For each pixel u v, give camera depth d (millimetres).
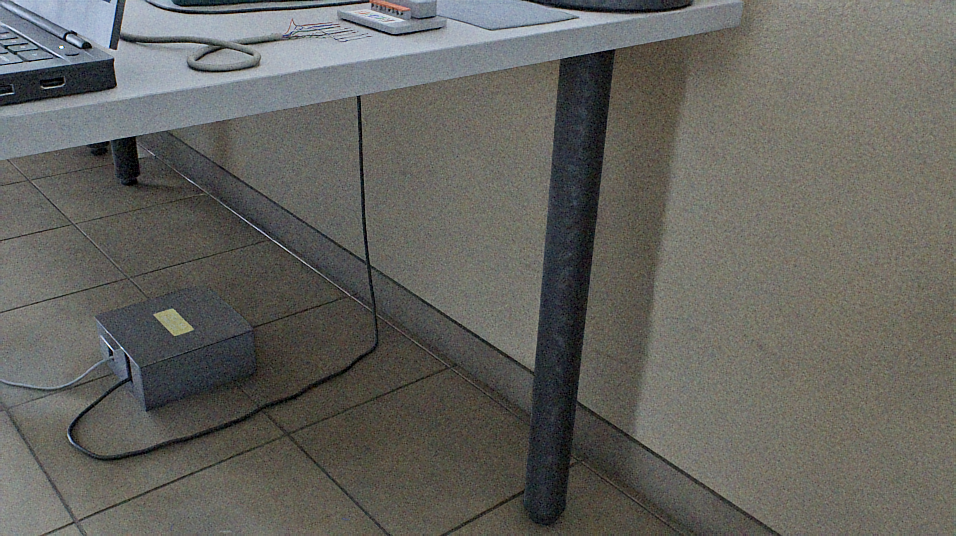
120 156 2317
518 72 1362
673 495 1331
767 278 1115
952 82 890
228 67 651
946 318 956
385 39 759
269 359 1672
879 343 1023
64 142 575
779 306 1112
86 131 582
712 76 1100
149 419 1500
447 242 1619
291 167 2003
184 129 2414
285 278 1951
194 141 2384
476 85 1444
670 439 1317
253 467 1405
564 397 1207
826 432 1108
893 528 1071
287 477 1387
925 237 951
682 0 918
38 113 559
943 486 1009
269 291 1898
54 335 1716
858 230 1006
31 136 561
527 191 1416
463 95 1476
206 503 1330
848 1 948
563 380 1194
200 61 675
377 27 780
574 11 891
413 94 1581
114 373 1612
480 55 767
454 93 1493
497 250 1514
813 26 985
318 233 1969
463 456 1448
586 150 1052
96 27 607
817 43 986
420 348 1725
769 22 1024
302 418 1519
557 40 818
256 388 1590
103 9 600
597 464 1443
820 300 1066
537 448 1251
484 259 1548
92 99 584
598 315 1366
